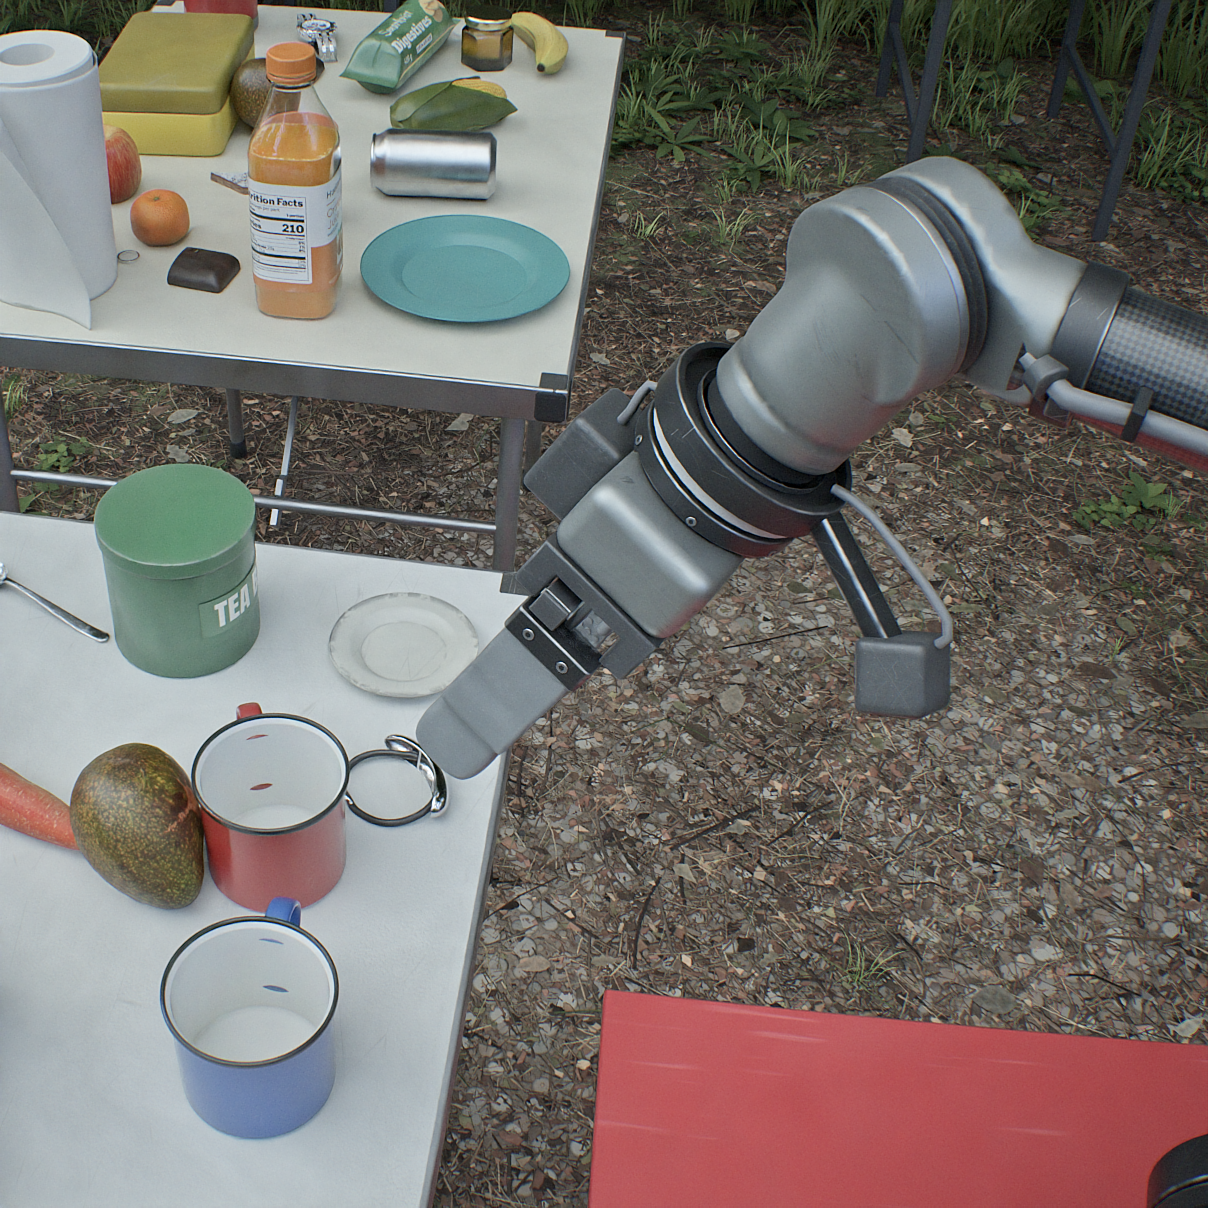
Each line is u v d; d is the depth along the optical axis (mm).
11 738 991
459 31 1878
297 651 1055
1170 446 407
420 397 1319
